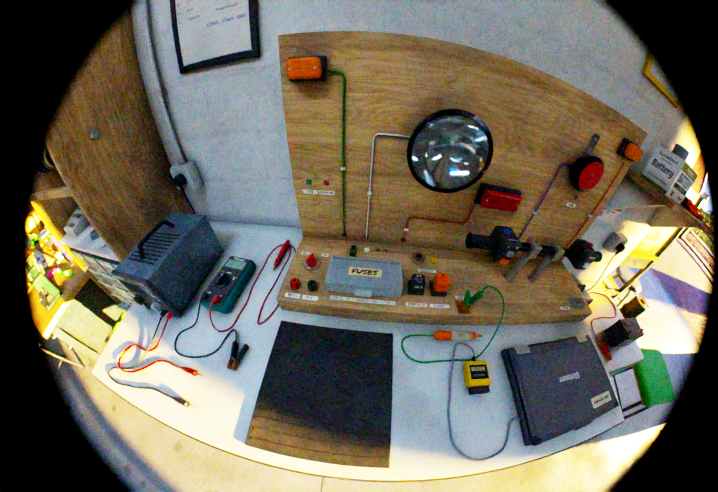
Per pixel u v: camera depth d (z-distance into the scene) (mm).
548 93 271
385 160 410
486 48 301
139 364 295
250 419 282
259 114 429
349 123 361
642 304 804
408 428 298
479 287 479
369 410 317
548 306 440
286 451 251
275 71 361
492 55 249
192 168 506
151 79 325
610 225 553
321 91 320
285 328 420
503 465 235
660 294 1582
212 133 456
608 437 659
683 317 1244
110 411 605
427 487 671
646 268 871
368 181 446
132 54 252
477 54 253
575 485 512
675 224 374
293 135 380
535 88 271
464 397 337
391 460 257
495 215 479
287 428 279
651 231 676
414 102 326
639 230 541
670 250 2598
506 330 445
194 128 442
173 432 684
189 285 428
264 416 288
